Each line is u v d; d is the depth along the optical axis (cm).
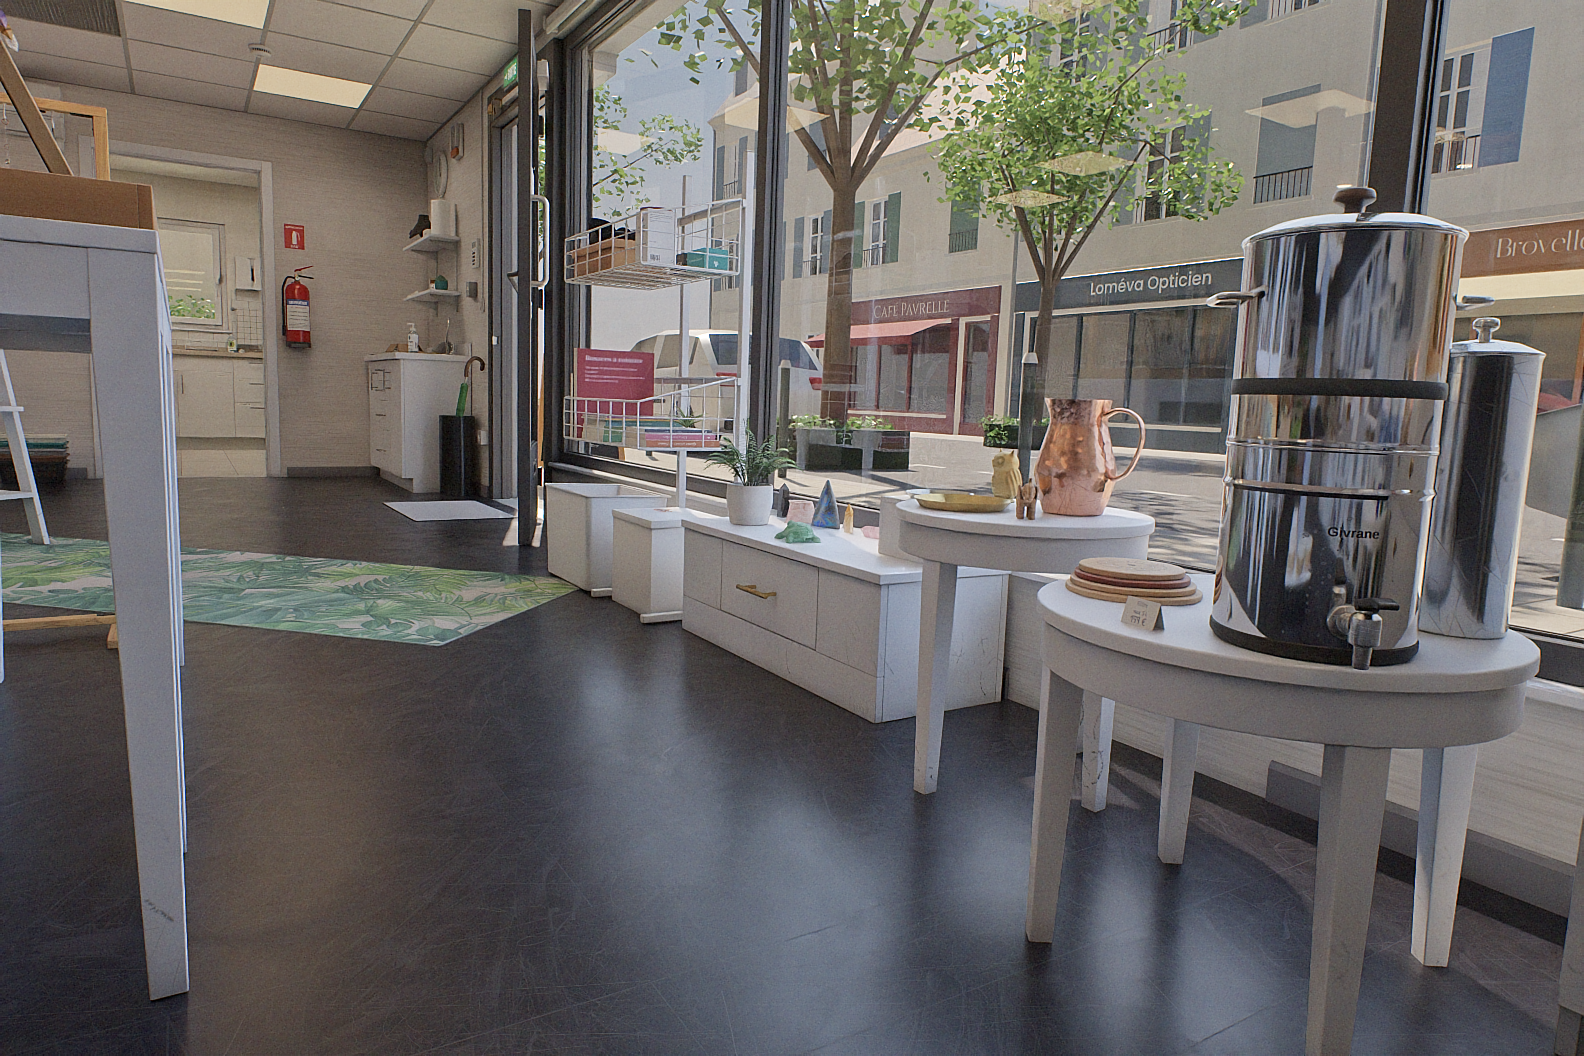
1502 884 136.4
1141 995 109.3
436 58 517.4
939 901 128.4
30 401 595.0
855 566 202.3
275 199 650.1
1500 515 102.1
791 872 134.8
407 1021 100.2
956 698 209.9
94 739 174.6
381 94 585.0
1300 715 91.4
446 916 120.3
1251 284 94.8
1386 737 90.5
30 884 124.3
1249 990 111.0
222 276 937.8
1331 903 93.1
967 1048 99.2
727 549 250.0
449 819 147.5
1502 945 122.6
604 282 309.9
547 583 330.3
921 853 142.0
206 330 933.1
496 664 231.7
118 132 601.6
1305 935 123.3
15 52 532.8
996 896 130.3
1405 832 147.2
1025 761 180.6
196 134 622.7
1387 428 87.6
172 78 568.9
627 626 274.6
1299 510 90.7
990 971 112.9
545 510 494.8
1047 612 112.9
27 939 112.2
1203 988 111.1
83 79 577.0
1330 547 89.6
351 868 131.4
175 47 514.7
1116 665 101.9
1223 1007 107.6
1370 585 89.3
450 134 615.4
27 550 356.4
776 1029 101.0
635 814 151.6
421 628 262.3
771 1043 98.8
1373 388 87.1
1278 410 91.6
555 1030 99.6
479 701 203.8
